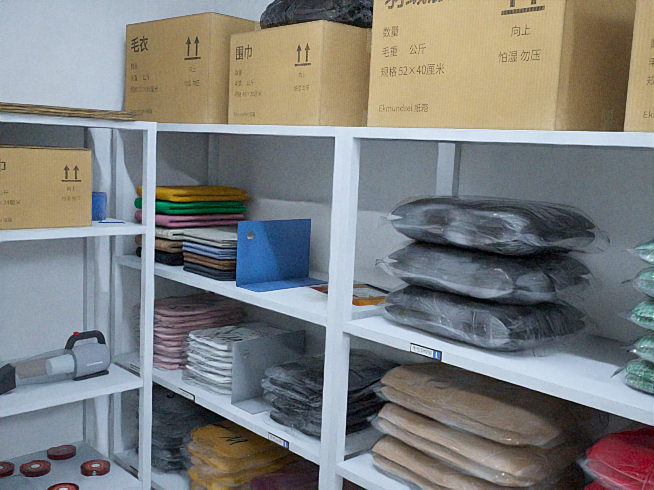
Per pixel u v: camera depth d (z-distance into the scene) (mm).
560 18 1388
